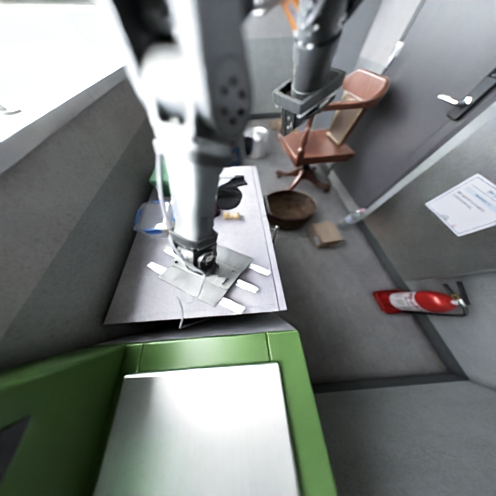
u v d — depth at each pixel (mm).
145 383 268
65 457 197
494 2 604
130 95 579
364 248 1371
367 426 583
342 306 1118
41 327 267
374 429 568
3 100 352
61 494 190
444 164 670
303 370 284
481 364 767
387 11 993
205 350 304
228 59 104
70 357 247
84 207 363
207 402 253
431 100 833
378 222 1045
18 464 161
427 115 858
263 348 303
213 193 202
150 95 128
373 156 1237
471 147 586
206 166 163
